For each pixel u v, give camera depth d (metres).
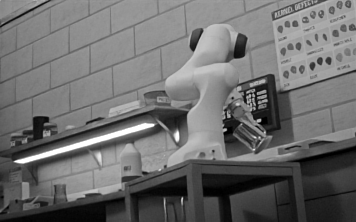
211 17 3.981
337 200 2.372
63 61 4.812
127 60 4.368
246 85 3.565
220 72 2.442
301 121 3.392
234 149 3.619
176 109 3.811
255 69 3.671
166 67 4.117
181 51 4.069
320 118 3.324
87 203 3.164
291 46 3.543
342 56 3.325
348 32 3.338
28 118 4.924
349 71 3.288
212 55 2.574
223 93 2.446
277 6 3.686
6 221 3.645
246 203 2.625
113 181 4.166
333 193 2.390
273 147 3.460
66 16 4.925
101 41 4.589
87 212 3.429
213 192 2.574
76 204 3.214
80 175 4.384
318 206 2.415
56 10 5.029
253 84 3.536
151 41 4.262
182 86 2.490
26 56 5.139
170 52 4.128
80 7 4.842
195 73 2.483
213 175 2.166
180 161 2.302
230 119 3.575
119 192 3.042
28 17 5.258
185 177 2.167
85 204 3.173
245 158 3.487
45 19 5.096
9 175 4.895
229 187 2.559
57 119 4.691
